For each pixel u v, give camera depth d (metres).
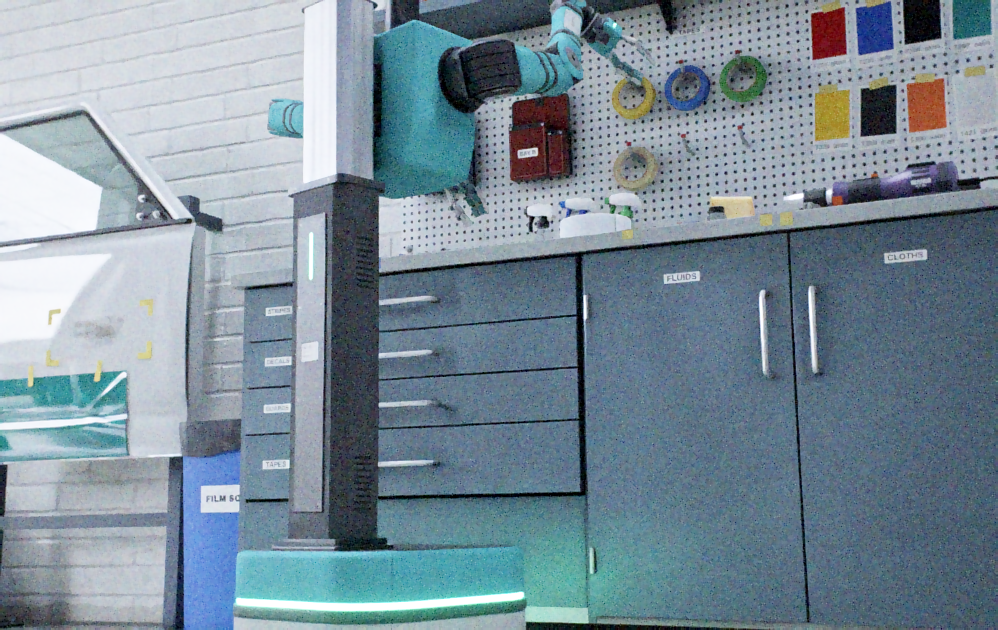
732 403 2.484
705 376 2.515
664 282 2.579
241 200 4.011
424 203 3.700
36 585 4.145
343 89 2.295
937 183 2.479
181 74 4.186
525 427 2.671
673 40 3.432
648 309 2.586
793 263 2.471
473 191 2.989
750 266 2.507
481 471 2.701
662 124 3.411
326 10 2.339
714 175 3.328
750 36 3.339
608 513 2.563
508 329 2.721
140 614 3.952
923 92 3.127
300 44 3.994
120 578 4.005
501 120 3.627
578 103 3.529
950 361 2.323
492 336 2.735
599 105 3.500
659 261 2.590
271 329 2.989
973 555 2.263
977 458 2.281
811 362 2.429
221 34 4.136
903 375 2.354
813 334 2.394
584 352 2.655
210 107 4.116
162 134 4.186
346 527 2.155
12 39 4.536
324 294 2.228
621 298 2.615
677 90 3.406
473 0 3.459
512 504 2.678
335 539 2.136
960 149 3.072
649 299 2.588
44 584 4.132
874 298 2.396
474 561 2.172
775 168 3.260
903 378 2.353
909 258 2.378
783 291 2.471
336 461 2.172
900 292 2.377
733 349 2.498
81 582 4.069
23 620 4.147
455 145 2.377
